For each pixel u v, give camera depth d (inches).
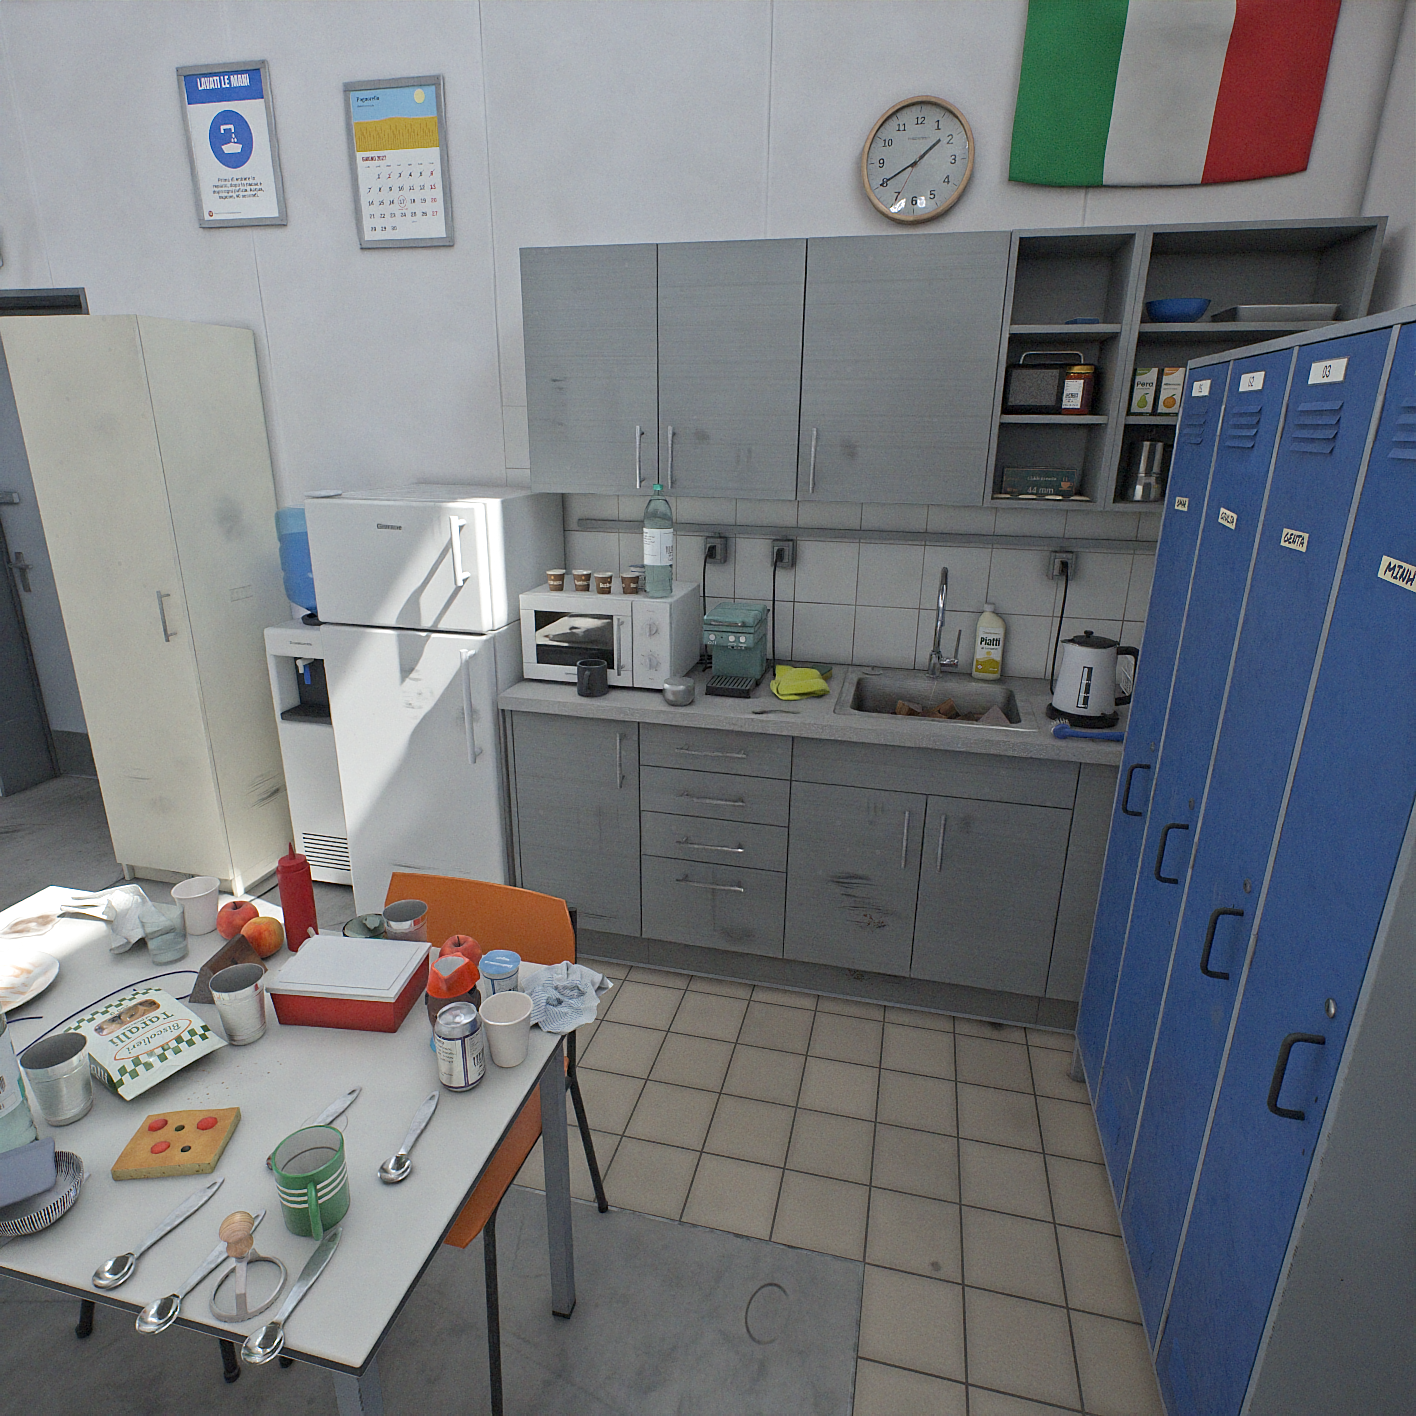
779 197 99.63
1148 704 75.08
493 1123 47.90
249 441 120.76
